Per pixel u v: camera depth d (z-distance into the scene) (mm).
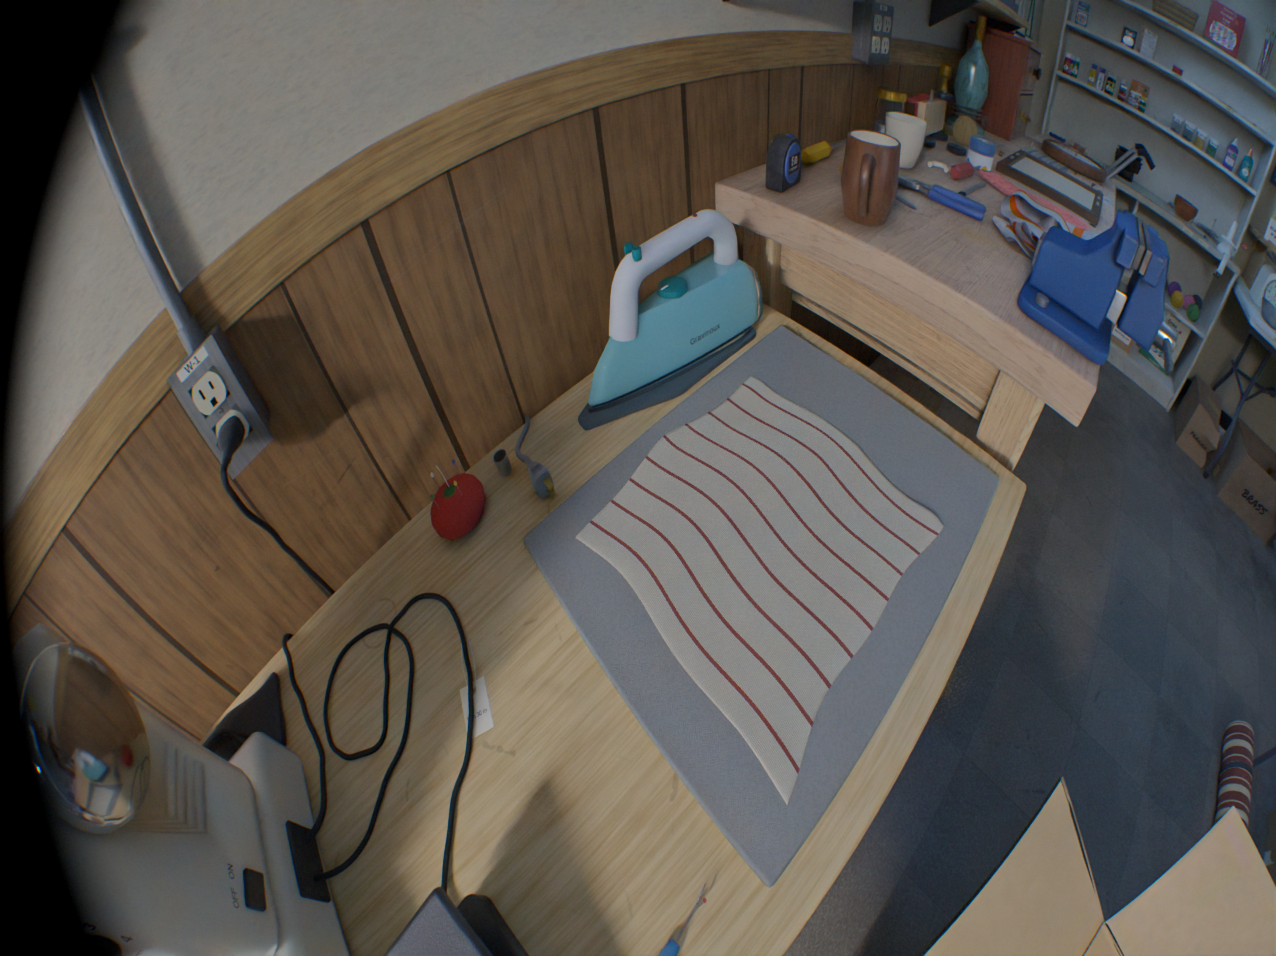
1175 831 716
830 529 424
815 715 327
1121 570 1201
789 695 339
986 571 403
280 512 361
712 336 572
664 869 283
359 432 414
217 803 164
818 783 301
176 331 204
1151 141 1349
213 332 229
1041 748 941
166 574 251
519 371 559
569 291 562
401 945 186
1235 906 229
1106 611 1127
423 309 419
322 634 384
